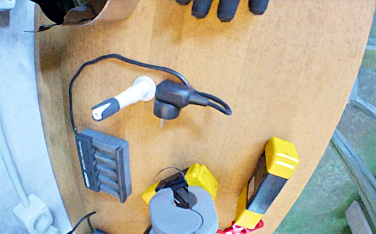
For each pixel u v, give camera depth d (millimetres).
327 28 187
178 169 306
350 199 1189
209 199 215
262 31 213
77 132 353
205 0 195
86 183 360
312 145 248
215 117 272
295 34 202
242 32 220
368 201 321
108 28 262
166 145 313
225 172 303
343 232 1320
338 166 1129
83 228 498
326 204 1263
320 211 1301
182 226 169
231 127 271
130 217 426
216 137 283
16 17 204
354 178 399
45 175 352
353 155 447
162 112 249
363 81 892
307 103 229
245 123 263
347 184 1154
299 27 198
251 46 223
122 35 261
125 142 321
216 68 246
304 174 267
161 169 336
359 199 1160
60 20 195
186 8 225
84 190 440
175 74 257
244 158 284
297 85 225
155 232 177
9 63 221
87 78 306
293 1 188
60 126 351
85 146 316
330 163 1139
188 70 256
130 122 315
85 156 326
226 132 276
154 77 273
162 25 241
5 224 249
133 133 322
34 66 271
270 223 322
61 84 326
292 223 1416
